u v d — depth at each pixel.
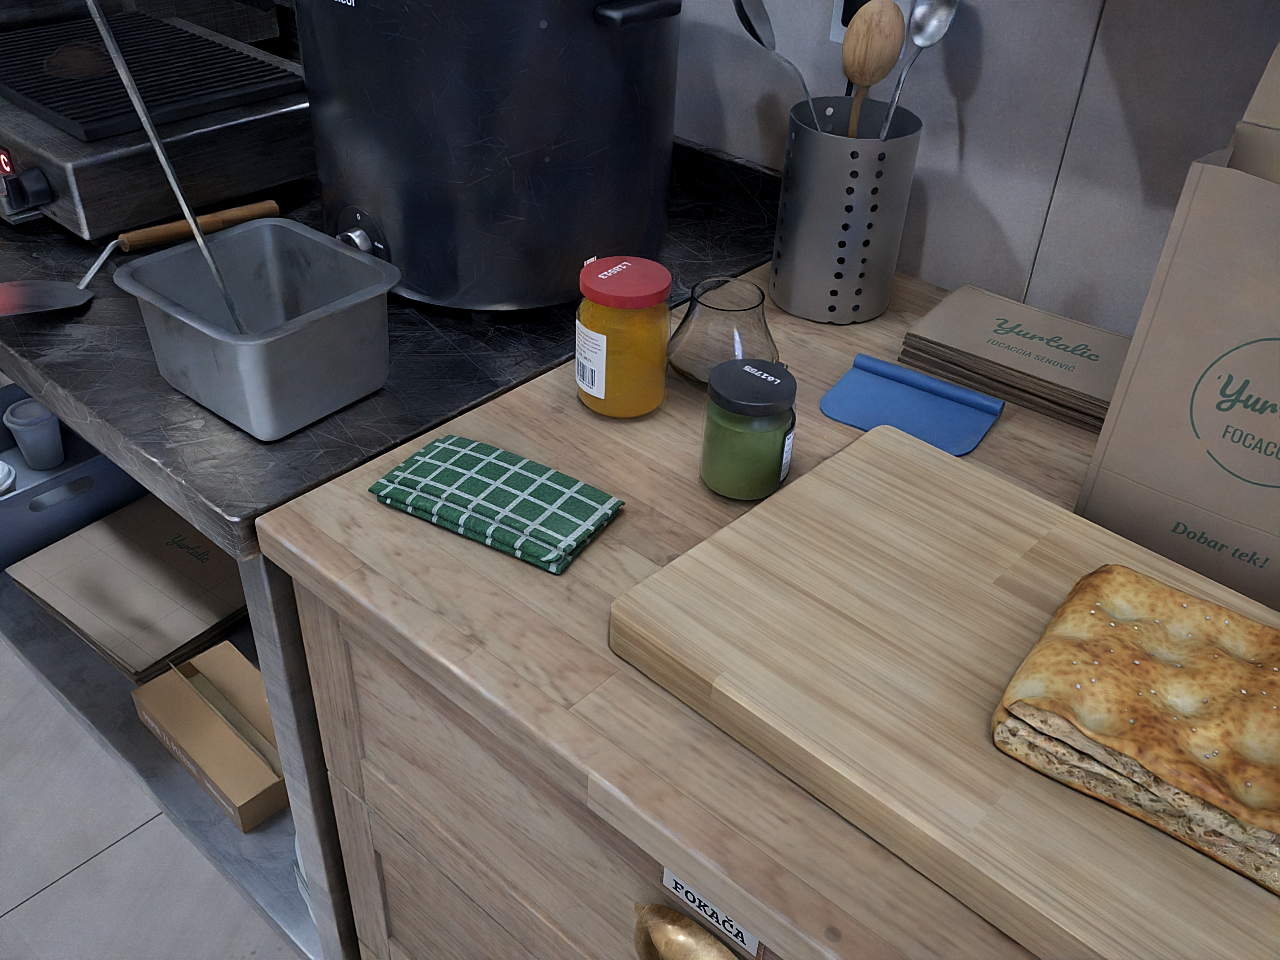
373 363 0.900
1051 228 1.038
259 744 1.427
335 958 1.170
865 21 0.857
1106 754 0.566
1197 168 0.664
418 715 0.805
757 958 0.621
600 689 0.673
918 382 0.955
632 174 1.013
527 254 0.989
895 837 0.580
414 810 0.871
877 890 0.571
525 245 0.984
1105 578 0.660
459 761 0.792
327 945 1.170
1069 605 0.646
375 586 0.736
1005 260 1.081
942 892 0.572
